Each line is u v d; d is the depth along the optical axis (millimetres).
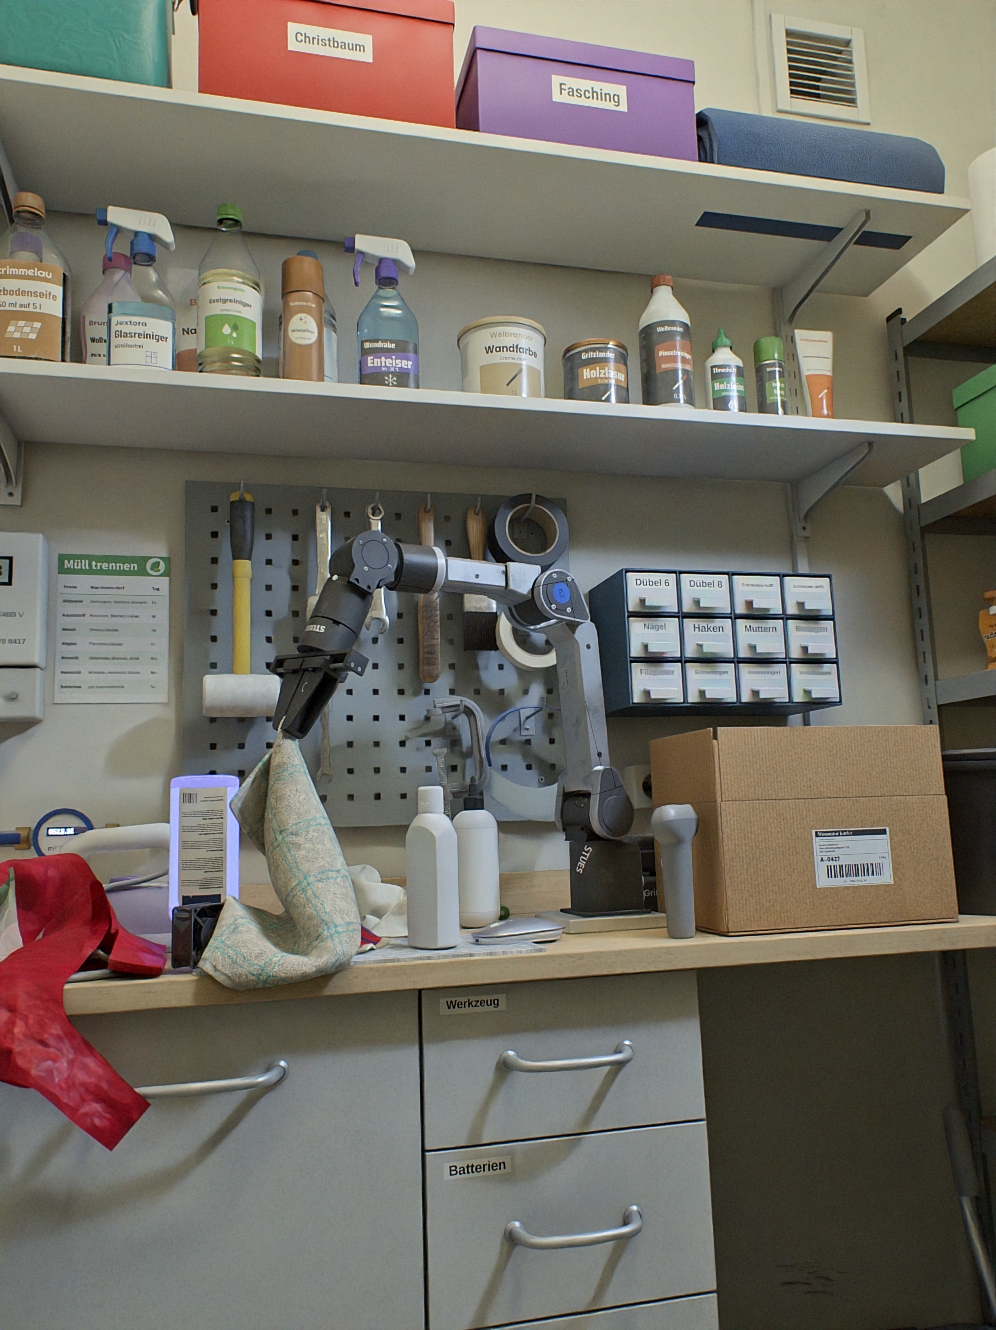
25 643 1345
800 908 1160
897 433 1513
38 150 1353
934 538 1791
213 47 1309
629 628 1459
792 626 1522
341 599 1139
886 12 1939
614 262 1670
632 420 1422
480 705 1525
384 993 1035
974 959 1687
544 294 1674
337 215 1516
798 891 1163
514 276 1666
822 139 1522
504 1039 1058
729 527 1695
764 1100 1562
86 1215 941
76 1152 947
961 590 1789
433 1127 1028
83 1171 946
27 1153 937
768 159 1492
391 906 1307
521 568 1274
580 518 1631
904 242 1641
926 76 1940
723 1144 1536
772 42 1856
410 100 1367
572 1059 1031
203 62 1303
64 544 1431
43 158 1369
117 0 1290
